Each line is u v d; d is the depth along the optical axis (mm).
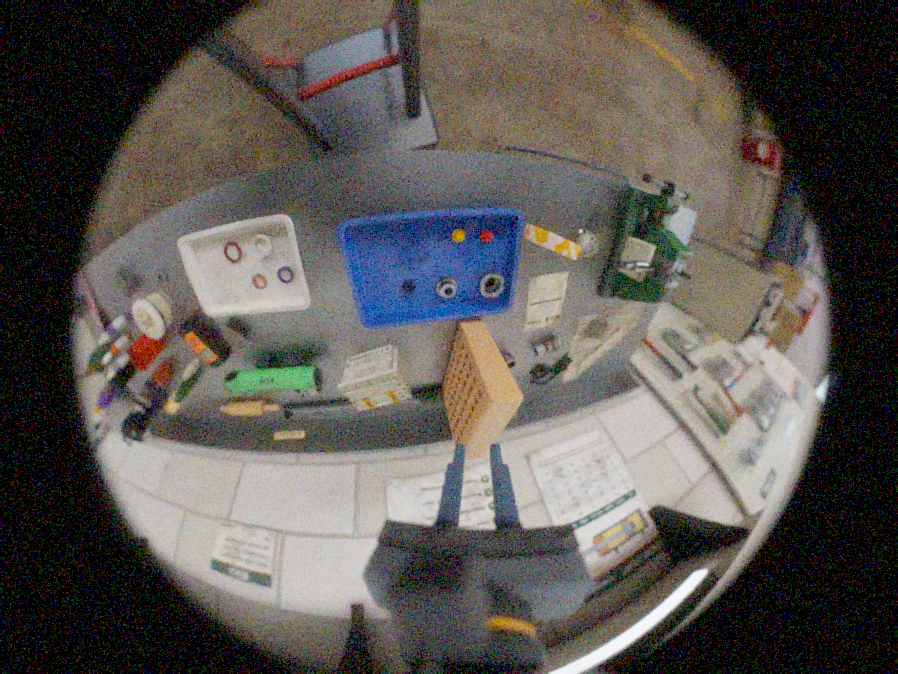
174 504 272
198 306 311
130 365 300
